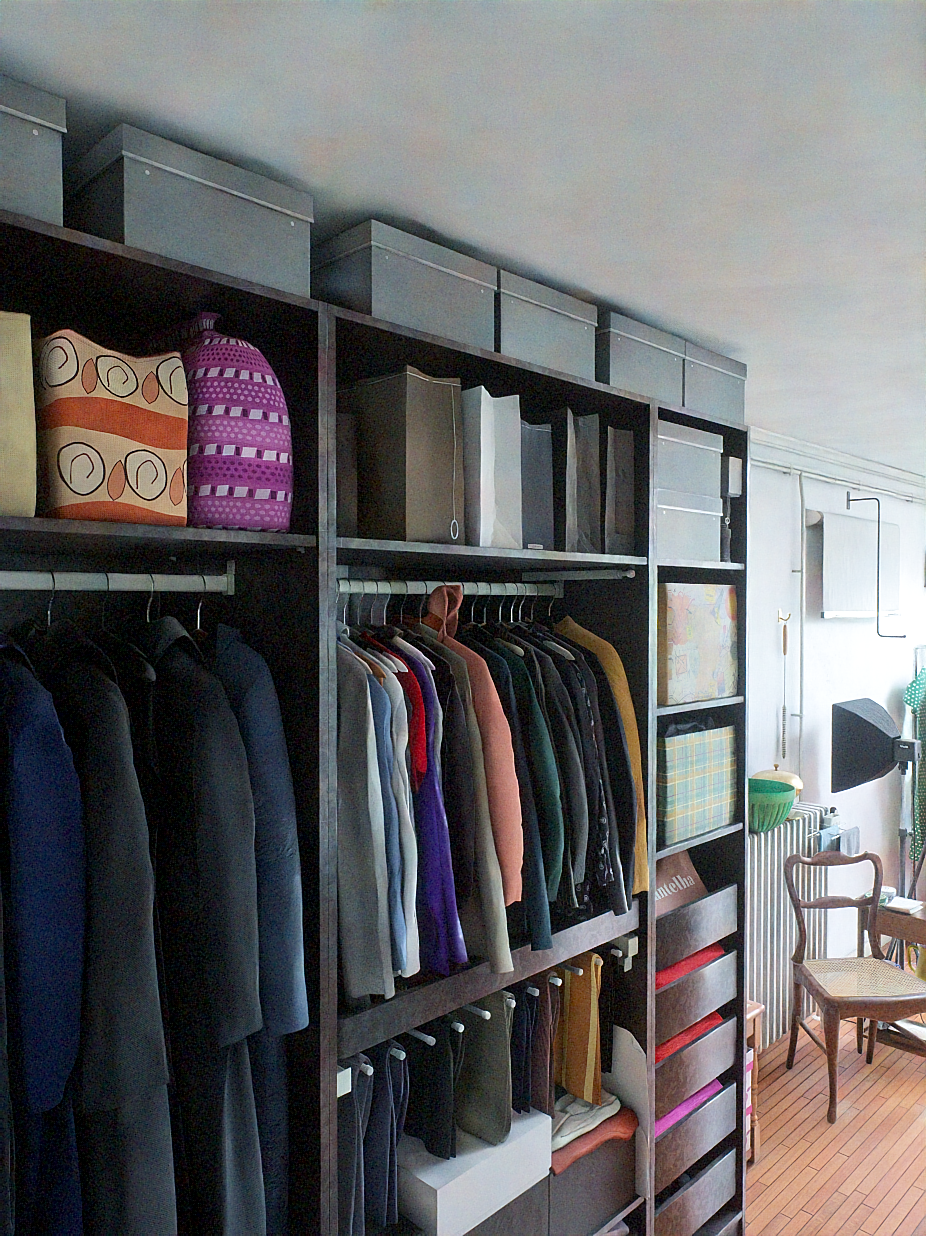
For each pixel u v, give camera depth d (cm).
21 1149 123.8
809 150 145.3
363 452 180.0
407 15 112.0
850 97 130.1
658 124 137.4
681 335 245.4
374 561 208.7
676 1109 245.6
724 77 125.1
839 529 425.6
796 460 411.3
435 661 187.7
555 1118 213.8
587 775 209.1
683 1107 247.3
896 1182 290.4
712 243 182.8
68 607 180.3
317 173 153.1
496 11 111.2
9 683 128.4
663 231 176.9
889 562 470.9
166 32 115.3
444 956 172.7
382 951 163.2
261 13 111.6
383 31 115.1
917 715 485.7
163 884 152.1
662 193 160.5
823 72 123.9
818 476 419.8
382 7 110.5
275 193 147.1
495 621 261.1
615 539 219.7
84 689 134.2
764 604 391.2
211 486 142.9
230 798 143.6
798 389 307.1
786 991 365.7
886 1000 321.4
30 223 119.7
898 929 361.8
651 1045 228.0
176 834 149.0
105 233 134.4
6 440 120.5
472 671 194.2
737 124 137.4
